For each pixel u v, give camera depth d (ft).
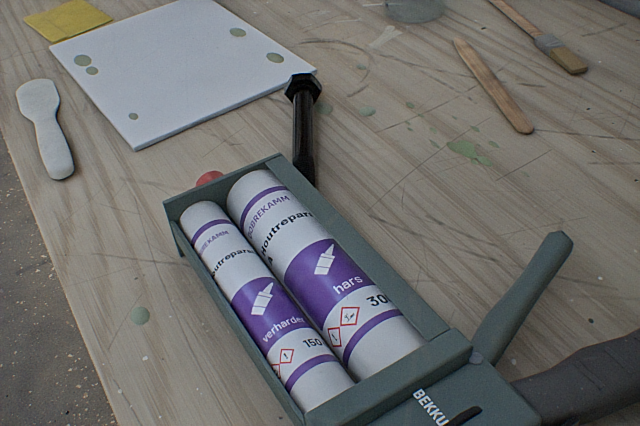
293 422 1.175
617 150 1.772
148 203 1.763
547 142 1.822
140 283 1.547
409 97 2.044
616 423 1.186
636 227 1.552
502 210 1.633
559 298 1.414
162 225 1.693
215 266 1.391
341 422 1.046
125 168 1.888
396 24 2.415
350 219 1.653
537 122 1.896
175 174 1.848
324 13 2.529
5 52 2.517
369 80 2.137
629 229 1.549
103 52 2.398
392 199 1.697
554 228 1.572
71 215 1.752
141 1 2.761
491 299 1.428
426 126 1.923
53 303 5.386
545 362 1.297
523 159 1.775
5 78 2.358
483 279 1.472
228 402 1.289
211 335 1.416
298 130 1.839
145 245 1.642
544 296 1.421
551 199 1.649
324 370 1.161
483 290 1.448
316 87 2.005
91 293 1.535
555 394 1.097
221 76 2.194
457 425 1.053
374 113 1.993
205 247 1.431
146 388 1.328
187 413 1.277
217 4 2.625
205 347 1.394
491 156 1.796
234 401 1.290
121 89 2.186
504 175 1.732
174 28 2.495
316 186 1.760
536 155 1.784
